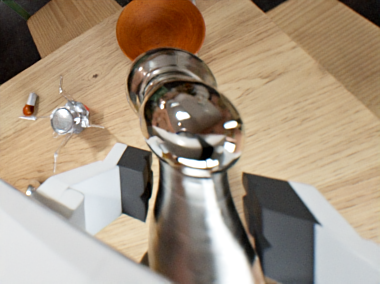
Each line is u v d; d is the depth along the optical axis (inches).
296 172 7.38
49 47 27.29
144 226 8.87
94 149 10.75
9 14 57.13
